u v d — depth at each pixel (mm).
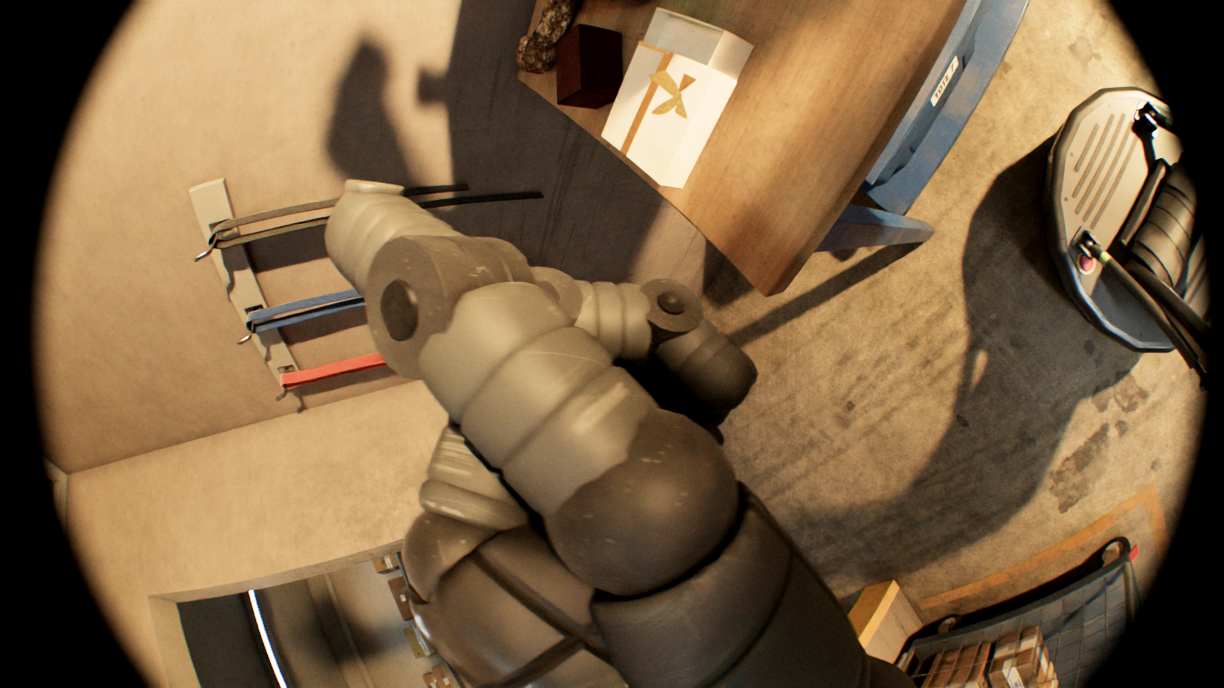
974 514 702
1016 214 531
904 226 463
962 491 743
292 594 1774
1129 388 289
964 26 265
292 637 1403
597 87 303
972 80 421
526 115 577
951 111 493
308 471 676
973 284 676
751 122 226
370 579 2478
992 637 455
